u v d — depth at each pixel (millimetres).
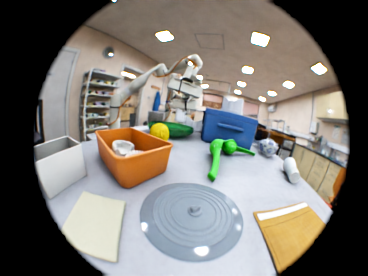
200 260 60
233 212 131
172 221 106
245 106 6303
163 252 64
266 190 191
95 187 116
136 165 146
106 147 136
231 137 506
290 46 798
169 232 89
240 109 536
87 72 1055
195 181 211
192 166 273
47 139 625
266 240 72
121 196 125
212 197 163
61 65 507
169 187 174
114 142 231
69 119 1087
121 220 84
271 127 4932
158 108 3999
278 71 1841
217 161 267
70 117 1101
